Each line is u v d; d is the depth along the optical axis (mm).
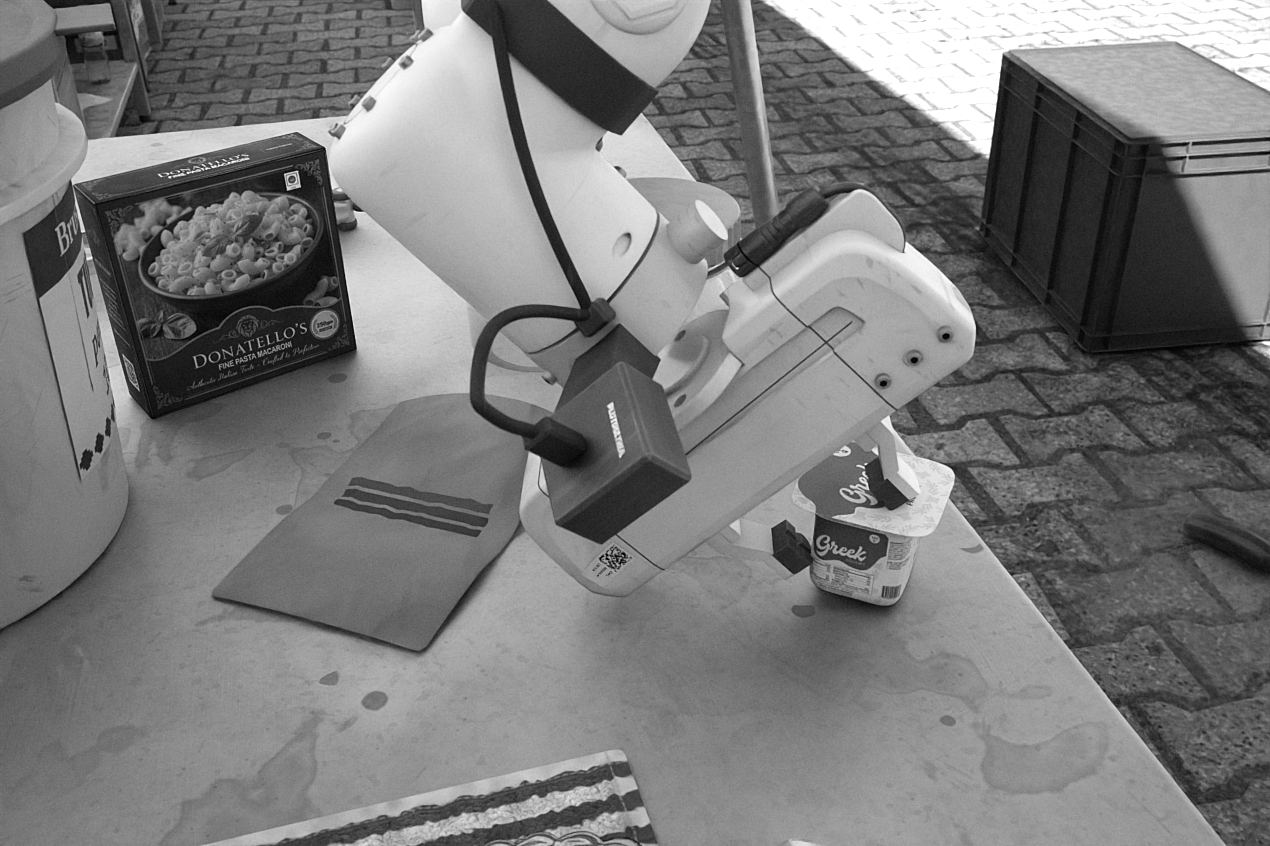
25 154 500
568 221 434
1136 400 2249
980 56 4150
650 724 496
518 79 418
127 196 644
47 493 548
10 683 524
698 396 473
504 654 533
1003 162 2723
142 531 614
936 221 2965
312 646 539
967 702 503
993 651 528
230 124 3688
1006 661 523
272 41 4491
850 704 503
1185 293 2344
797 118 3634
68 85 2909
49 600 570
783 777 471
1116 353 2393
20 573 548
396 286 847
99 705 511
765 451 501
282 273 717
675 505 518
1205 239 2287
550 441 391
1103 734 487
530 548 596
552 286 440
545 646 536
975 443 2133
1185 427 2163
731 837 448
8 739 496
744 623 547
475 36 417
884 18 4593
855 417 490
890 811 457
